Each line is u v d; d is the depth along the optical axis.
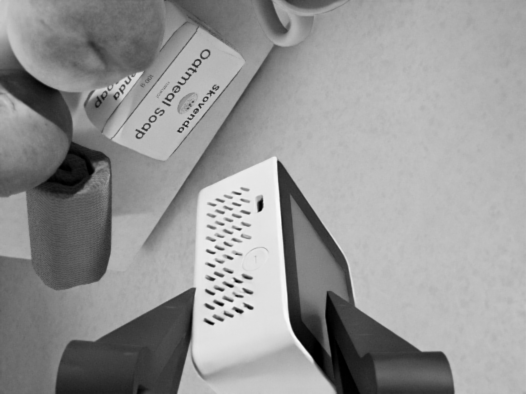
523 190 0.433
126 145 0.502
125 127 0.492
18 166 0.416
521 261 0.427
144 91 0.481
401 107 0.499
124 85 0.481
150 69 0.473
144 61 0.416
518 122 0.443
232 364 0.242
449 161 0.468
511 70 0.451
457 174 0.463
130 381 0.193
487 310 0.435
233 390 0.250
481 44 0.468
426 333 0.459
